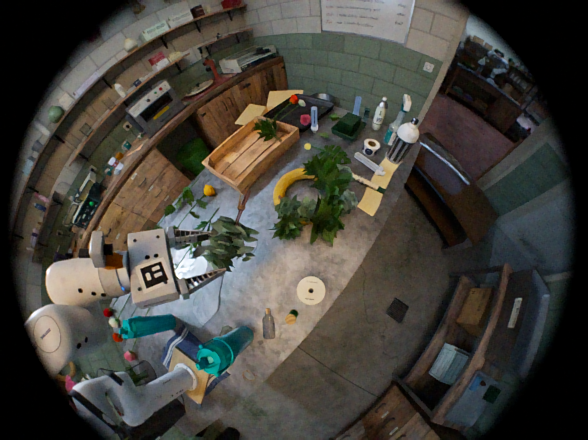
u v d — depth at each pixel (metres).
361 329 1.145
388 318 1.137
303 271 0.516
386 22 0.551
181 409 0.339
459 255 1.183
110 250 0.126
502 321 0.403
